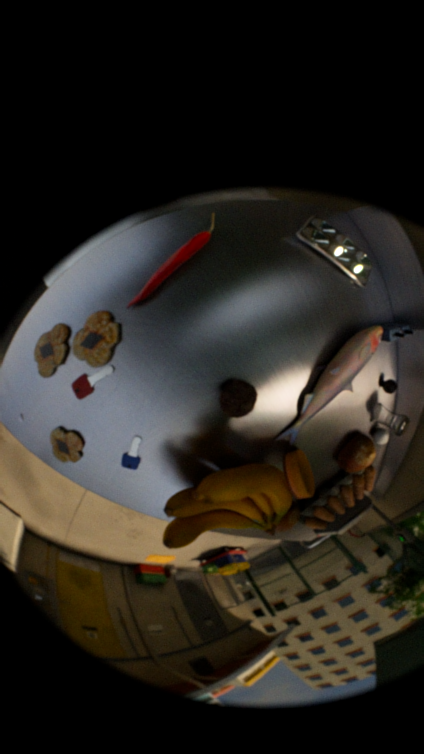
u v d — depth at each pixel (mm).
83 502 824
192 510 148
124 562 1631
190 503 146
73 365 62
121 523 1174
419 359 199
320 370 190
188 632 1187
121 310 60
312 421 242
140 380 109
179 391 134
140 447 145
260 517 249
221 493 132
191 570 2964
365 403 281
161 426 145
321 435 274
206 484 152
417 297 94
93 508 911
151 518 1336
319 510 416
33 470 392
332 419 262
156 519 1377
